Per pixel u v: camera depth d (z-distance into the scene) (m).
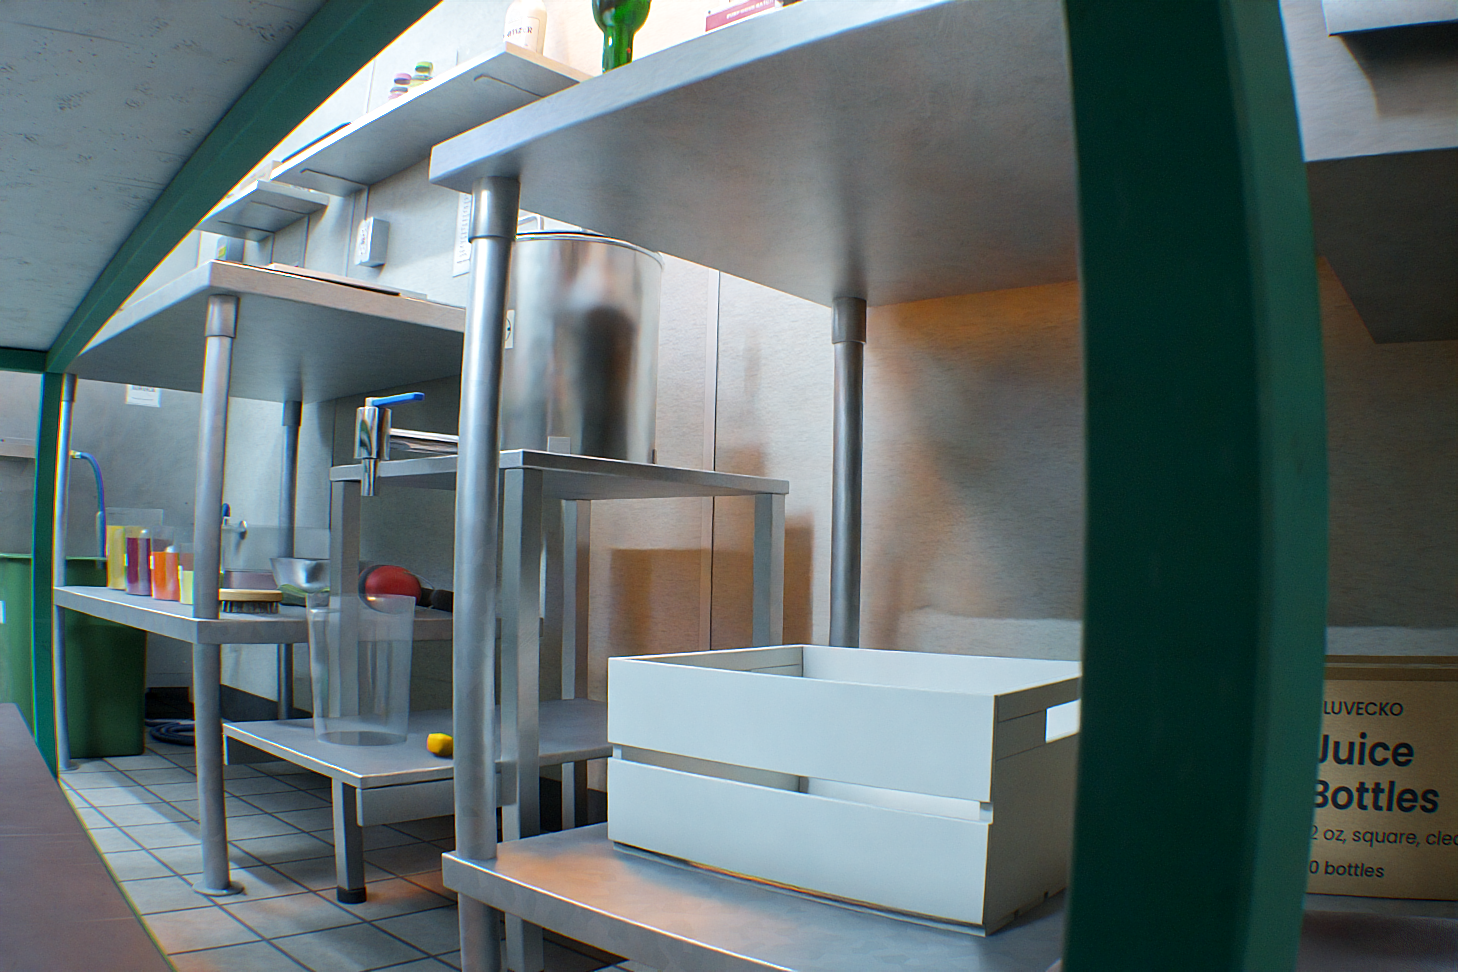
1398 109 0.469
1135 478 0.138
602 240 1.383
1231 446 0.128
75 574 2.060
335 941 1.224
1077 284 1.346
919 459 1.481
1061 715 1.041
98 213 0.645
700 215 1.106
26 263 0.746
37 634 1.103
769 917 0.821
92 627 2.094
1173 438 0.134
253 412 2.781
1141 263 0.138
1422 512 1.060
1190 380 0.133
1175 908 0.129
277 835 1.689
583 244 1.376
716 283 1.726
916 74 0.751
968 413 1.437
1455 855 0.733
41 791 0.624
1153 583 0.135
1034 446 1.375
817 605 1.571
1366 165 0.534
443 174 0.973
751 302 1.681
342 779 1.047
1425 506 1.058
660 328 1.799
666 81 0.792
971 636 1.415
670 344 1.783
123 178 0.584
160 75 0.448
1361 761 0.793
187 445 2.748
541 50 1.923
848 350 1.446
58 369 1.105
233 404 2.878
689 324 1.759
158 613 1.452
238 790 1.982
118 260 0.726
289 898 1.366
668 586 1.754
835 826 0.849
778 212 1.093
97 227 0.676
